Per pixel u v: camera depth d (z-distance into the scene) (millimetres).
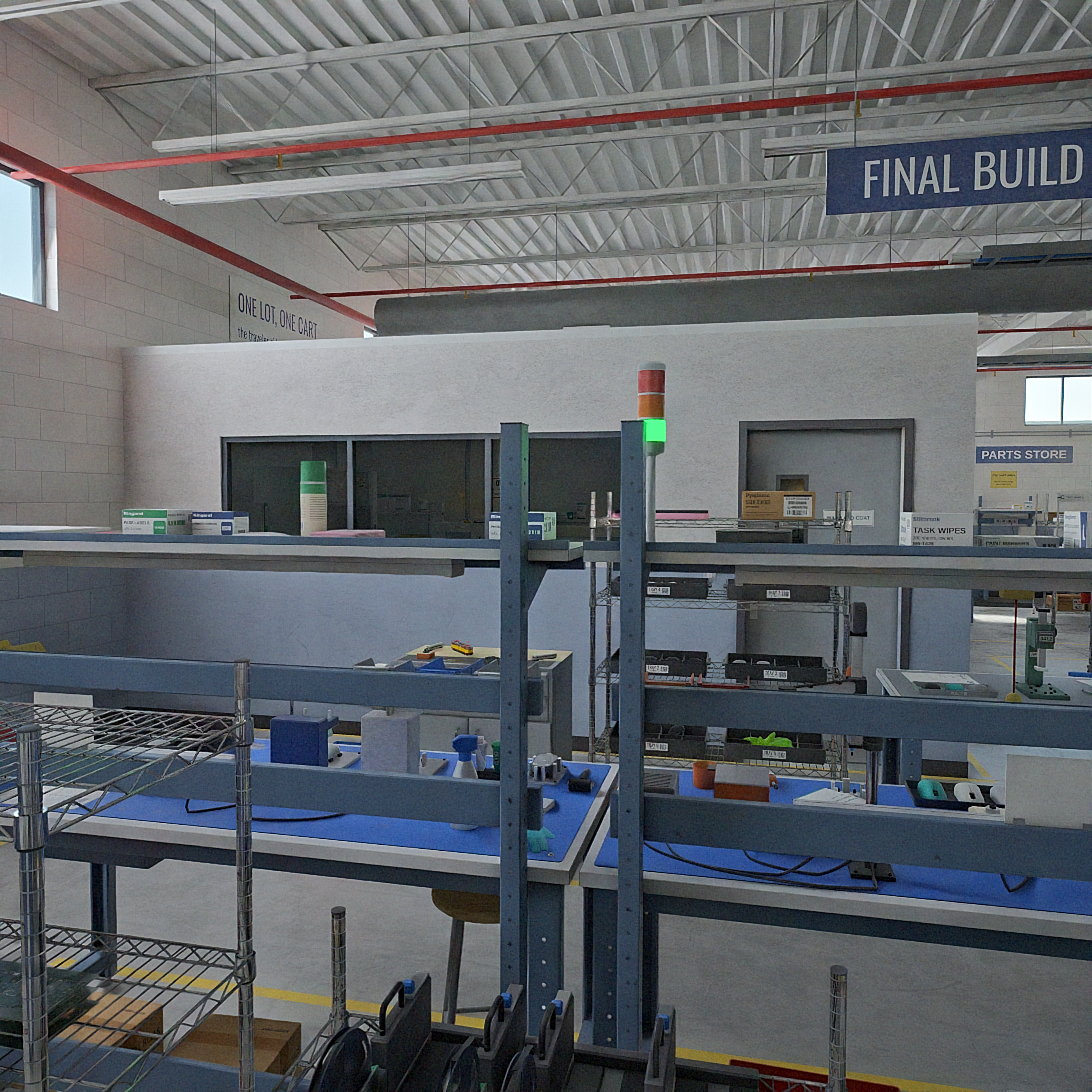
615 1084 1331
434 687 1897
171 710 6376
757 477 5488
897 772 3984
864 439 5335
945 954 3173
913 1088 2450
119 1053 2133
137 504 6377
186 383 6246
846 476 5368
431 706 1901
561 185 8126
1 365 5337
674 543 1767
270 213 8283
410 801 1921
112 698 6306
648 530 1867
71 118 5858
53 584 5758
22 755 999
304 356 6030
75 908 3502
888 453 5307
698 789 2355
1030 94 6161
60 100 5763
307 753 2399
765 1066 2245
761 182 6600
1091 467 14365
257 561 2140
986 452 14706
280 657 6164
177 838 2057
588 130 6812
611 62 5826
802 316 7665
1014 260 5489
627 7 5172
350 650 6040
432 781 1907
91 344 6061
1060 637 10461
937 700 1686
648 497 1865
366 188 5323
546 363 5648
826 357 5258
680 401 5464
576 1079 1324
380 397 5916
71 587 5911
